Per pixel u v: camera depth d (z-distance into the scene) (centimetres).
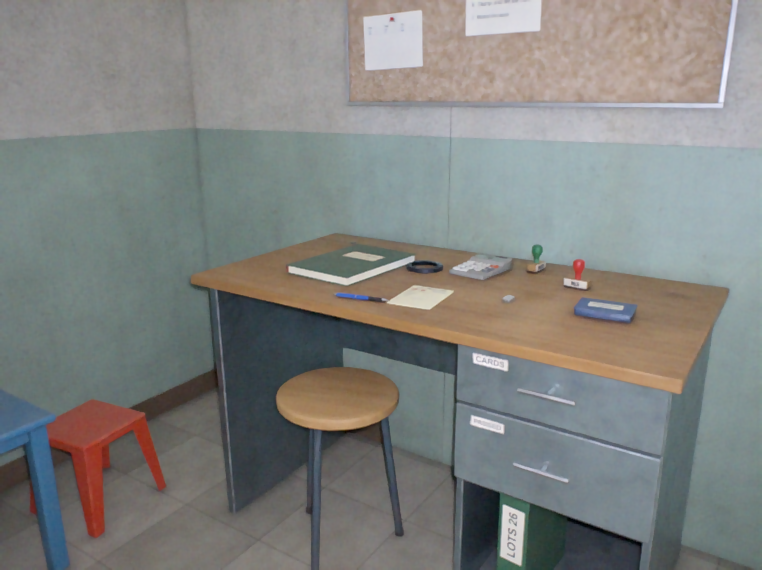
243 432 190.6
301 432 214.5
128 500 200.0
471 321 134.6
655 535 124.5
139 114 225.3
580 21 159.6
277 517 191.5
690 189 156.3
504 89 174.4
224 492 203.7
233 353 182.1
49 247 205.7
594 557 164.7
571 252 176.4
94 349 224.8
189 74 240.2
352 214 214.7
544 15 164.0
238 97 230.2
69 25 200.0
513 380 127.6
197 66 237.7
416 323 133.9
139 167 228.6
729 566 170.7
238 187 241.1
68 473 214.4
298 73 213.0
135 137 225.4
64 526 188.2
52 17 195.4
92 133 211.8
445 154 190.4
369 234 212.8
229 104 233.5
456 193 191.5
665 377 108.1
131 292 233.8
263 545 179.8
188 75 239.9
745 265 153.7
